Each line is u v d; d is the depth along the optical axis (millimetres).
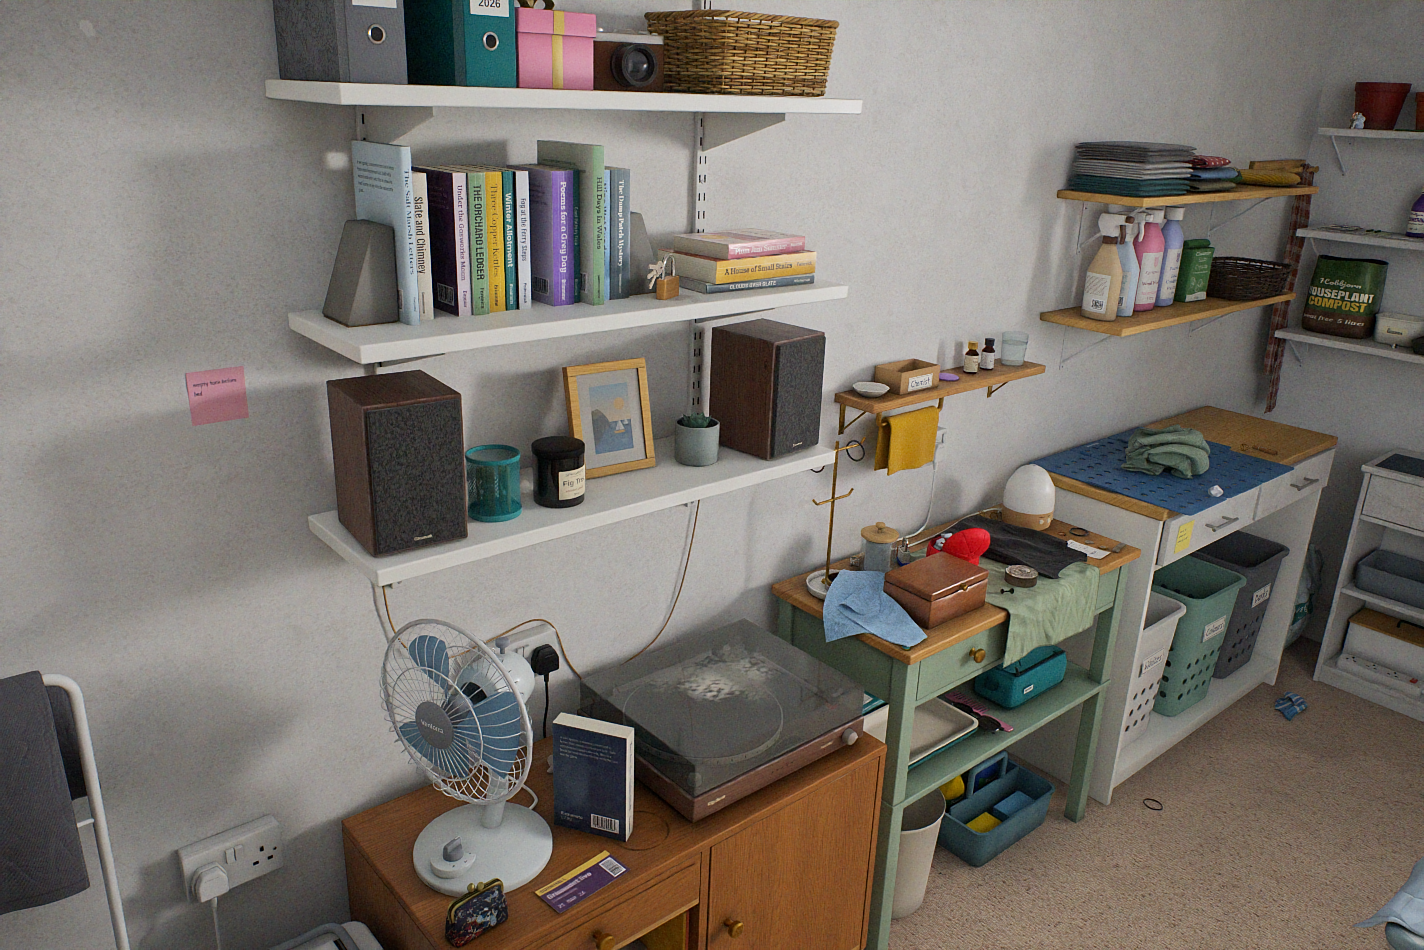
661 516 2112
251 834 1681
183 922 1686
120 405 1420
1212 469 2901
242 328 1494
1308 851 2747
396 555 1495
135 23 1311
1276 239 3588
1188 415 3413
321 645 1708
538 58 1450
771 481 2292
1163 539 2642
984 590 2248
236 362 1501
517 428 1835
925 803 2548
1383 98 3242
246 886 1741
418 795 1852
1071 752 2949
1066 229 2756
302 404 1579
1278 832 2815
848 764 1982
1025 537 2590
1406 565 3490
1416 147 3330
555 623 2011
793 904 1992
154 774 1589
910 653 2058
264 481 1574
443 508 1507
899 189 2299
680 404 2062
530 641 1938
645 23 1778
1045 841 2747
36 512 1390
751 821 1832
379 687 1800
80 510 1423
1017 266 2661
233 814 1690
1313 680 3571
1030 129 2540
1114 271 2656
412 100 1297
